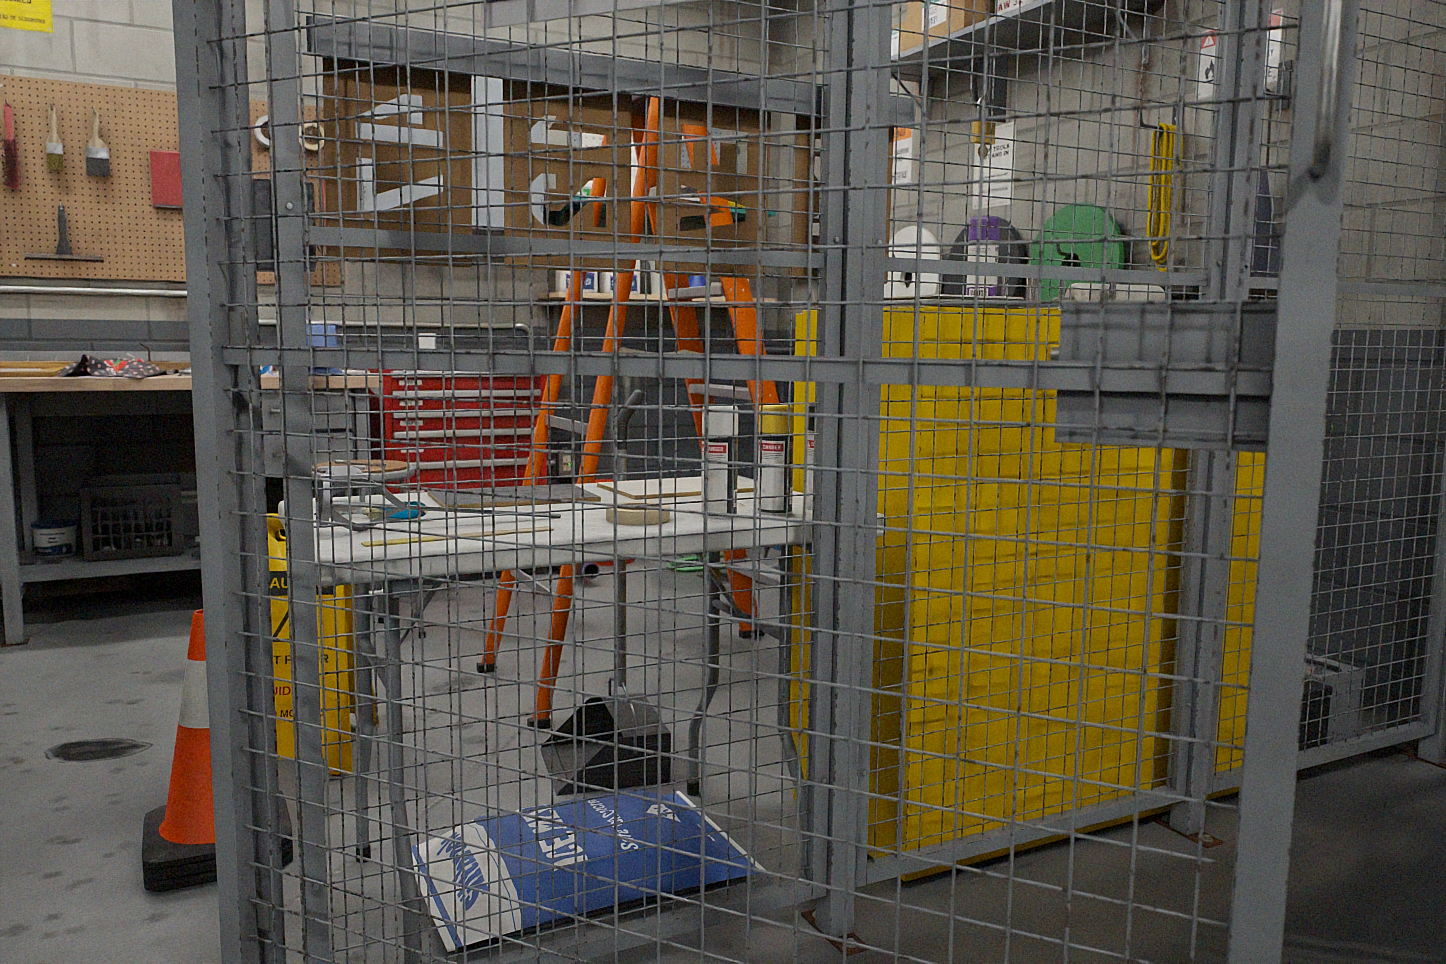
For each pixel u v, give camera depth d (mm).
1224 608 2291
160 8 4214
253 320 1355
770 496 1758
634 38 5103
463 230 1548
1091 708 2251
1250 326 845
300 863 1343
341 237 1203
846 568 1817
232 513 1336
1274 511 827
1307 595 823
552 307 5077
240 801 1376
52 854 2182
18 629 3623
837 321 1764
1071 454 2140
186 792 2104
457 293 4867
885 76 1750
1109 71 3588
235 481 1337
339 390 3990
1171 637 2338
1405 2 2728
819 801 1863
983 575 2072
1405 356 2770
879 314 1800
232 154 1323
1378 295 2824
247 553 1328
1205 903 2044
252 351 1287
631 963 1827
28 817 2346
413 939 1702
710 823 2275
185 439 4434
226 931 1400
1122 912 2009
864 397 1792
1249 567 2430
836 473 1799
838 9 941
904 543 2020
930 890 2081
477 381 4519
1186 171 839
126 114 4185
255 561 1390
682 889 2011
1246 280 2201
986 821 2067
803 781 1038
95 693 3150
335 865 2151
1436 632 2676
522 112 1565
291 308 1385
